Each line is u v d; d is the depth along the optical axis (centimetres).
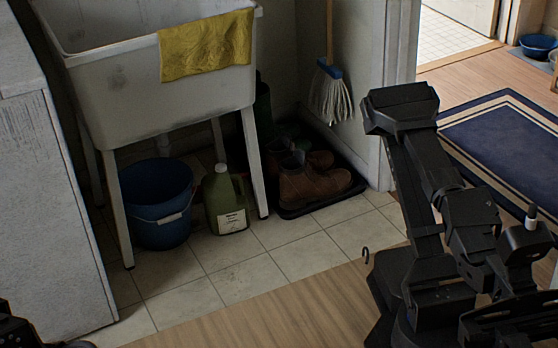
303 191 251.2
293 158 249.8
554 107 299.6
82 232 189.3
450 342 97.5
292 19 277.0
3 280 185.9
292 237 243.1
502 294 74.3
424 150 92.8
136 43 185.1
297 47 284.6
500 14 346.6
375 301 114.8
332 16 248.4
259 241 242.5
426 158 91.8
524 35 341.8
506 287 73.0
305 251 237.0
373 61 229.3
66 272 194.3
